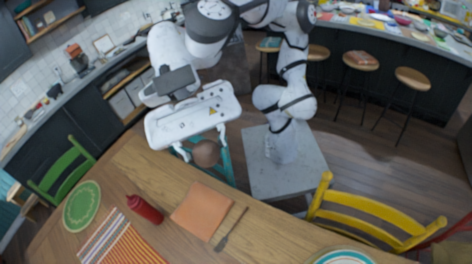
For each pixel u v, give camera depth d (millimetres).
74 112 1556
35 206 1626
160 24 372
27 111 1354
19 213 1429
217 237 575
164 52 361
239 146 1802
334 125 1770
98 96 1749
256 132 1090
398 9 2029
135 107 2366
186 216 637
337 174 1418
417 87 1038
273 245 530
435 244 551
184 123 369
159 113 359
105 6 1644
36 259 516
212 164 380
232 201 646
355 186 1312
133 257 545
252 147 1022
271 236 551
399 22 1179
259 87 728
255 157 974
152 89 357
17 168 1094
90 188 784
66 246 576
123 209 691
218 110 379
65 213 694
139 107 2269
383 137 1552
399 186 1203
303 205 1310
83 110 1645
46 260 519
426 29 1113
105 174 841
